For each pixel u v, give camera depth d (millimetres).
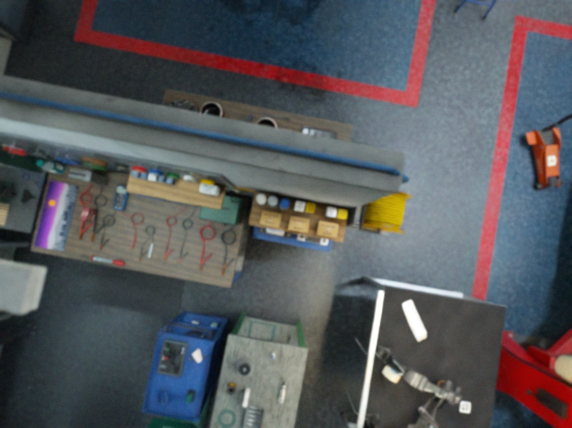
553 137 3716
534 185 3791
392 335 2861
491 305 2894
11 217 2819
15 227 2815
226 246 2796
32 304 974
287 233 2658
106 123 1391
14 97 1355
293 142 1404
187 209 2806
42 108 1389
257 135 1403
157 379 2799
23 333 3431
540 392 2708
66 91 1395
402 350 2855
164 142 1392
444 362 2857
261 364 2766
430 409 2832
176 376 2780
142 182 2183
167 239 2788
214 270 2782
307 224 2296
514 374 3076
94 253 2768
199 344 2823
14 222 2817
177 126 1363
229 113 2882
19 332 3361
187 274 2775
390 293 2881
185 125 1398
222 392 2746
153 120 1396
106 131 1389
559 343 3263
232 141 1373
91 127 1389
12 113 1385
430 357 2857
